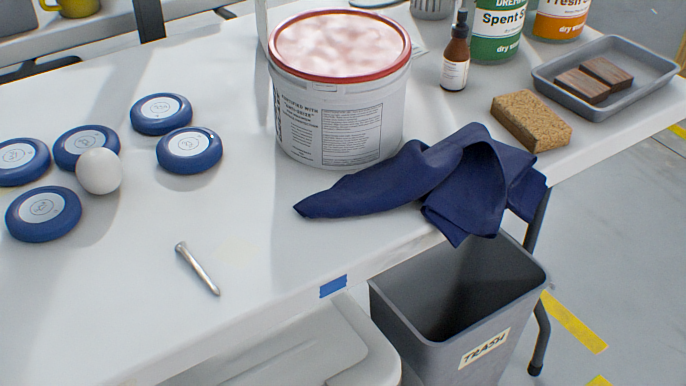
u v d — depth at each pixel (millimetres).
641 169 2065
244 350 1087
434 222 805
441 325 1512
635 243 1825
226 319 701
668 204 1946
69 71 1060
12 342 674
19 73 1472
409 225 809
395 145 912
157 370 674
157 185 858
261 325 730
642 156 2113
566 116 985
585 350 1561
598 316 1637
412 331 1133
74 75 1051
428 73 1067
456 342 1145
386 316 1221
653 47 2639
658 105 1011
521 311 1236
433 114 983
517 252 1287
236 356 1078
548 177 907
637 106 1008
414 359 1192
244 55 1101
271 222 810
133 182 861
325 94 802
